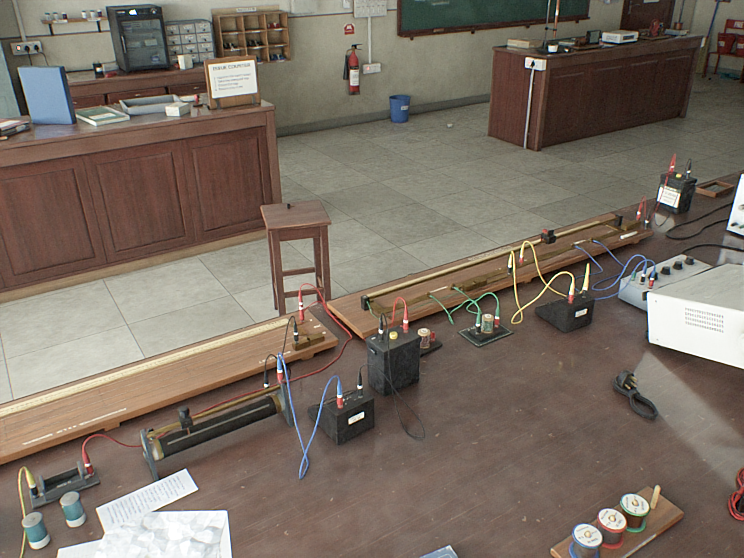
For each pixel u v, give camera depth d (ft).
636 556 3.651
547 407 4.820
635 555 3.657
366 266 13.378
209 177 13.337
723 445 4.439
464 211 16.026
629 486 4.117
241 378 5.095
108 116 12.371
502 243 14.315
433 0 23.411
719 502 3.992
